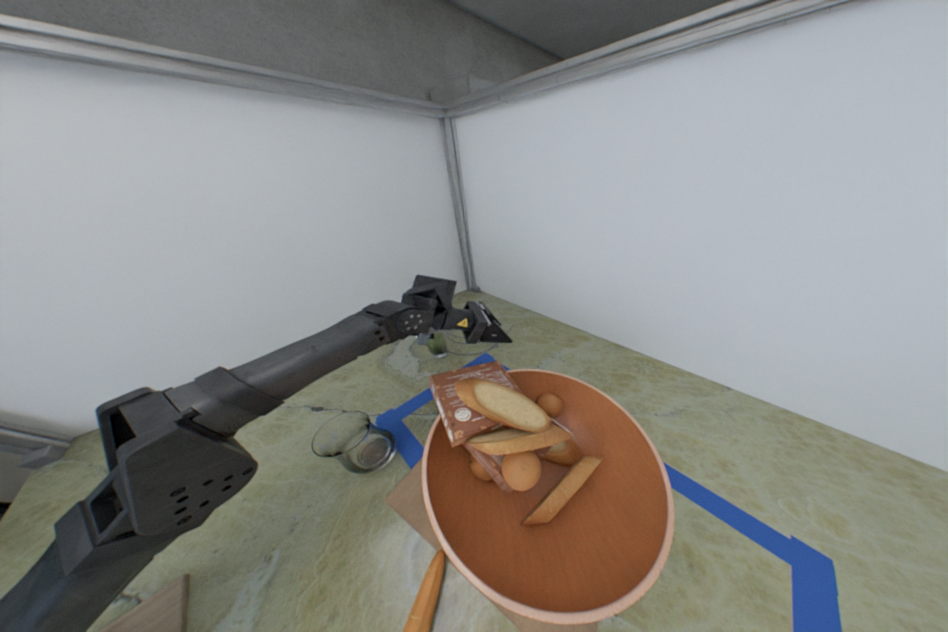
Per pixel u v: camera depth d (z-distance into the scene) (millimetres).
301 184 480
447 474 322
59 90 288
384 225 634
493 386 360
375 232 627
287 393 226
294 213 495
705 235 393
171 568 288
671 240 429
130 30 743
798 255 336
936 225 257
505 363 594
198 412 175
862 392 373
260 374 210
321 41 1009
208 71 333
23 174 298
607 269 546
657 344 569
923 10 206
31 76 274
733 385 503
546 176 518
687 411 462
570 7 1289
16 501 354
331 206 533
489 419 325
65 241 339
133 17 737
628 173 415
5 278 324
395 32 1148
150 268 404
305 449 413
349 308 686
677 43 286
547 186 529
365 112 490
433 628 245
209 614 256
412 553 295
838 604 252
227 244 452
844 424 412
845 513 319
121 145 332
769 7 240
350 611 256
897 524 308
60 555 156
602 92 378
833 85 251
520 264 733
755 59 273
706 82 305
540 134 477
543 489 338
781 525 310
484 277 909
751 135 305
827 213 300
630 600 203
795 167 296
